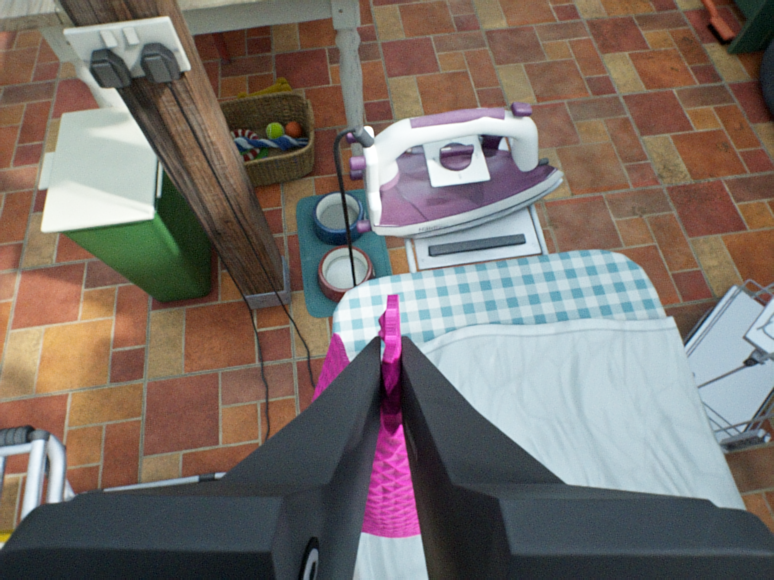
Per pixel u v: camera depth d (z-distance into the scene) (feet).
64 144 3.958
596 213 5.609
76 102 6.460
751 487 4.361
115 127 4.025
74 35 2.222
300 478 0.234
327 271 5.285
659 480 1.606
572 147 6.018
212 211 3.602
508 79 6.517
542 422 1.692
